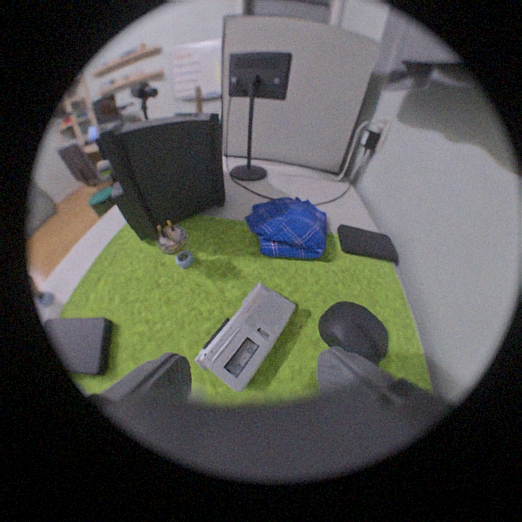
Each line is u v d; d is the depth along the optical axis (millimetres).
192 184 228
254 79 252
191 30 625
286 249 222
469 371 67
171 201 214
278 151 517
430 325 153
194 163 209
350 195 442
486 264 92
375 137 353
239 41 251
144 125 136
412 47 88
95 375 63
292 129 452
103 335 92
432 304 163
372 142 366
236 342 123
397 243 279
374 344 126
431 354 131
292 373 124
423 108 187
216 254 222
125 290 149
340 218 342
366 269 238
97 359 72
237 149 521
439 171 176
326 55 267
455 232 146
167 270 187
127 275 164
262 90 282
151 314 139
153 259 194
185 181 215
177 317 146
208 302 169
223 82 344
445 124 147
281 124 443
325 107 384
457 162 138
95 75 647
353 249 248
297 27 216
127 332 115
